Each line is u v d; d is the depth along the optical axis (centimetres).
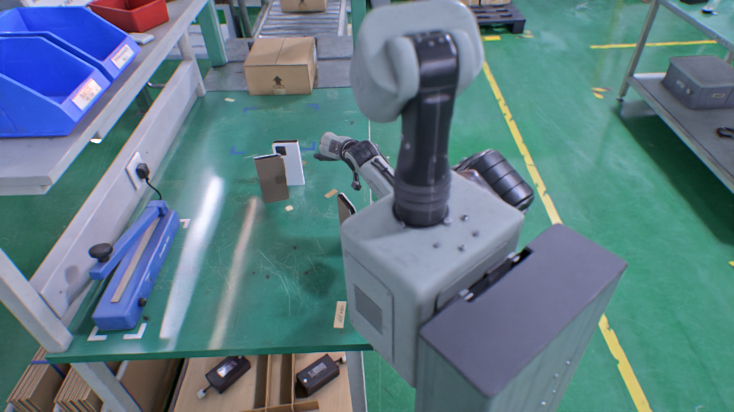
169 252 132.6
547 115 338.0
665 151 300.7
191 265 128.7
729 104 300.2
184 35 184.6
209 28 213.4
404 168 49.8
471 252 50.8
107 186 128.6
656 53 411.4
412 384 59.2
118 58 98.1
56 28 102.4
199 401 162.2
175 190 153.9
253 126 183.2
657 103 308.2
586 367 189.4
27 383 137.6
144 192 153.3
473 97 360.9
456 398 44.4
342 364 171.3
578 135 317.3
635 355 193.1
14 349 202.3
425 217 52.7
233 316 115.6
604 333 201.0
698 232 245.5
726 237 242.4
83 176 294.8
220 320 114.8
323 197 149.4
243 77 216.0
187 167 163.5
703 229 247.1
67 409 135.9
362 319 62.0
